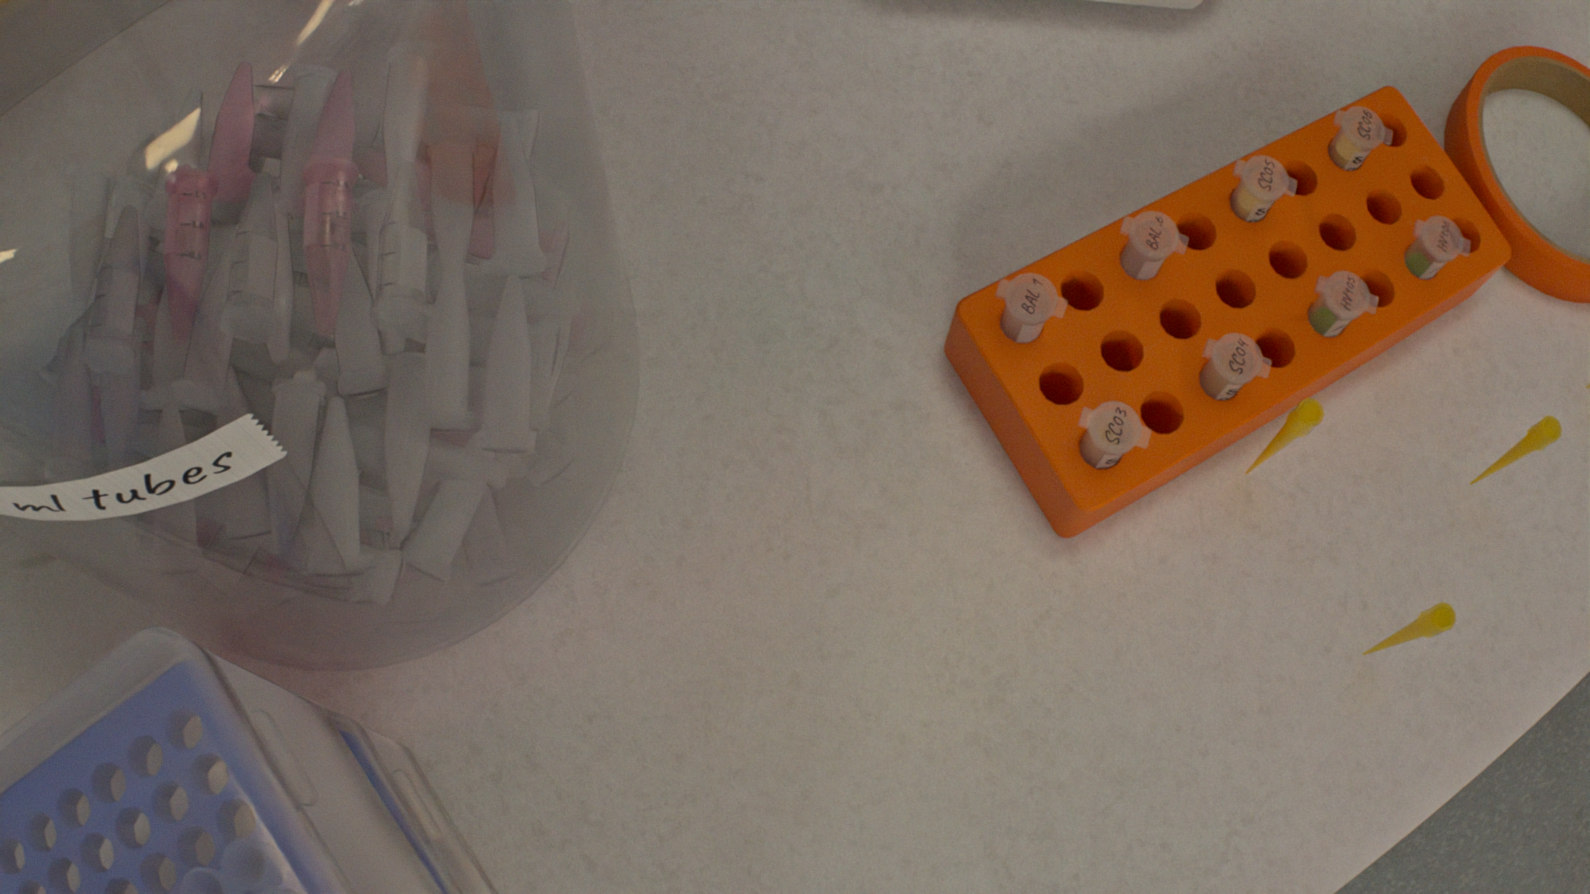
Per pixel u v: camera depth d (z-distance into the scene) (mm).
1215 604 362
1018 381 351
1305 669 357
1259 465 375
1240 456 375
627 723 351
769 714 353
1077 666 357
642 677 355
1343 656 358
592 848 341
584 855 341
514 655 356
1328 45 420
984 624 360
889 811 345
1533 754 1227
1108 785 347
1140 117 409
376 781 298
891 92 410
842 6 419
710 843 342
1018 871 340
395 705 352
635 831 343
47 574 360
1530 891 1182
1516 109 415
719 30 416
